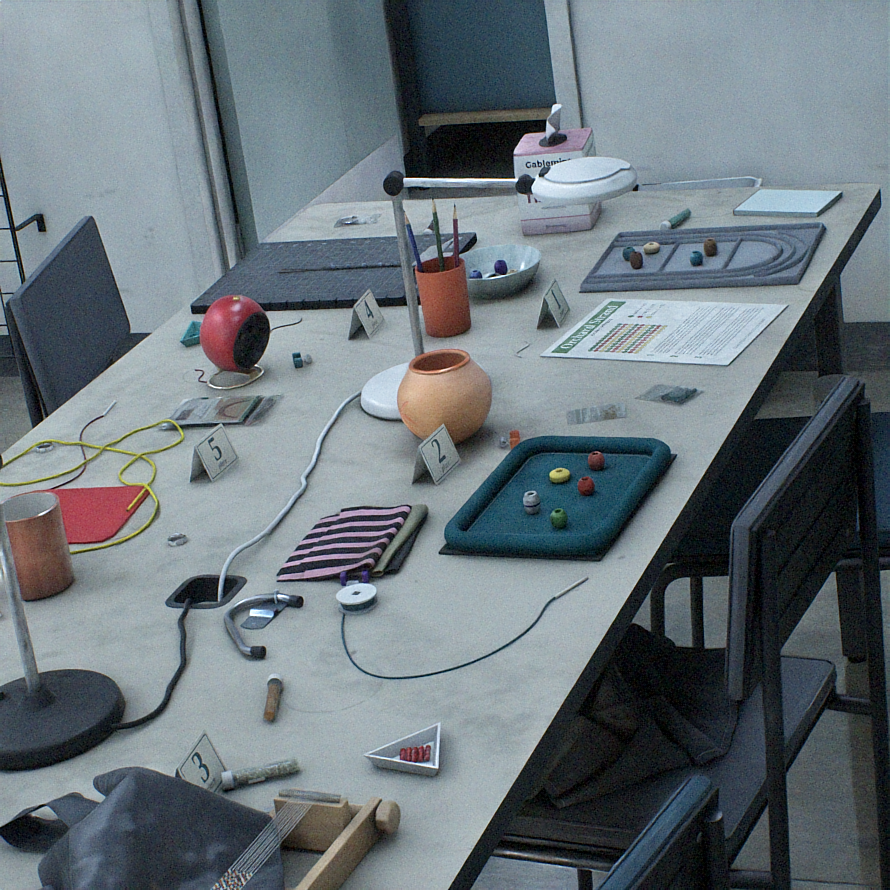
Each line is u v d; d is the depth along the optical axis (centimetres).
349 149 608.0
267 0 564.0
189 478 295.2
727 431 282.5
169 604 261.5
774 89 485.6
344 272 358.9
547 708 226.7
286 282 358.8
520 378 309.6
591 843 261.8
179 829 201.9
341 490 284.1
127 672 247.8
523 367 313.1
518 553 258.7
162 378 331.3
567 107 502.5
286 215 574.2
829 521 265.0
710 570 325.3
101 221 558.0
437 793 215.2
